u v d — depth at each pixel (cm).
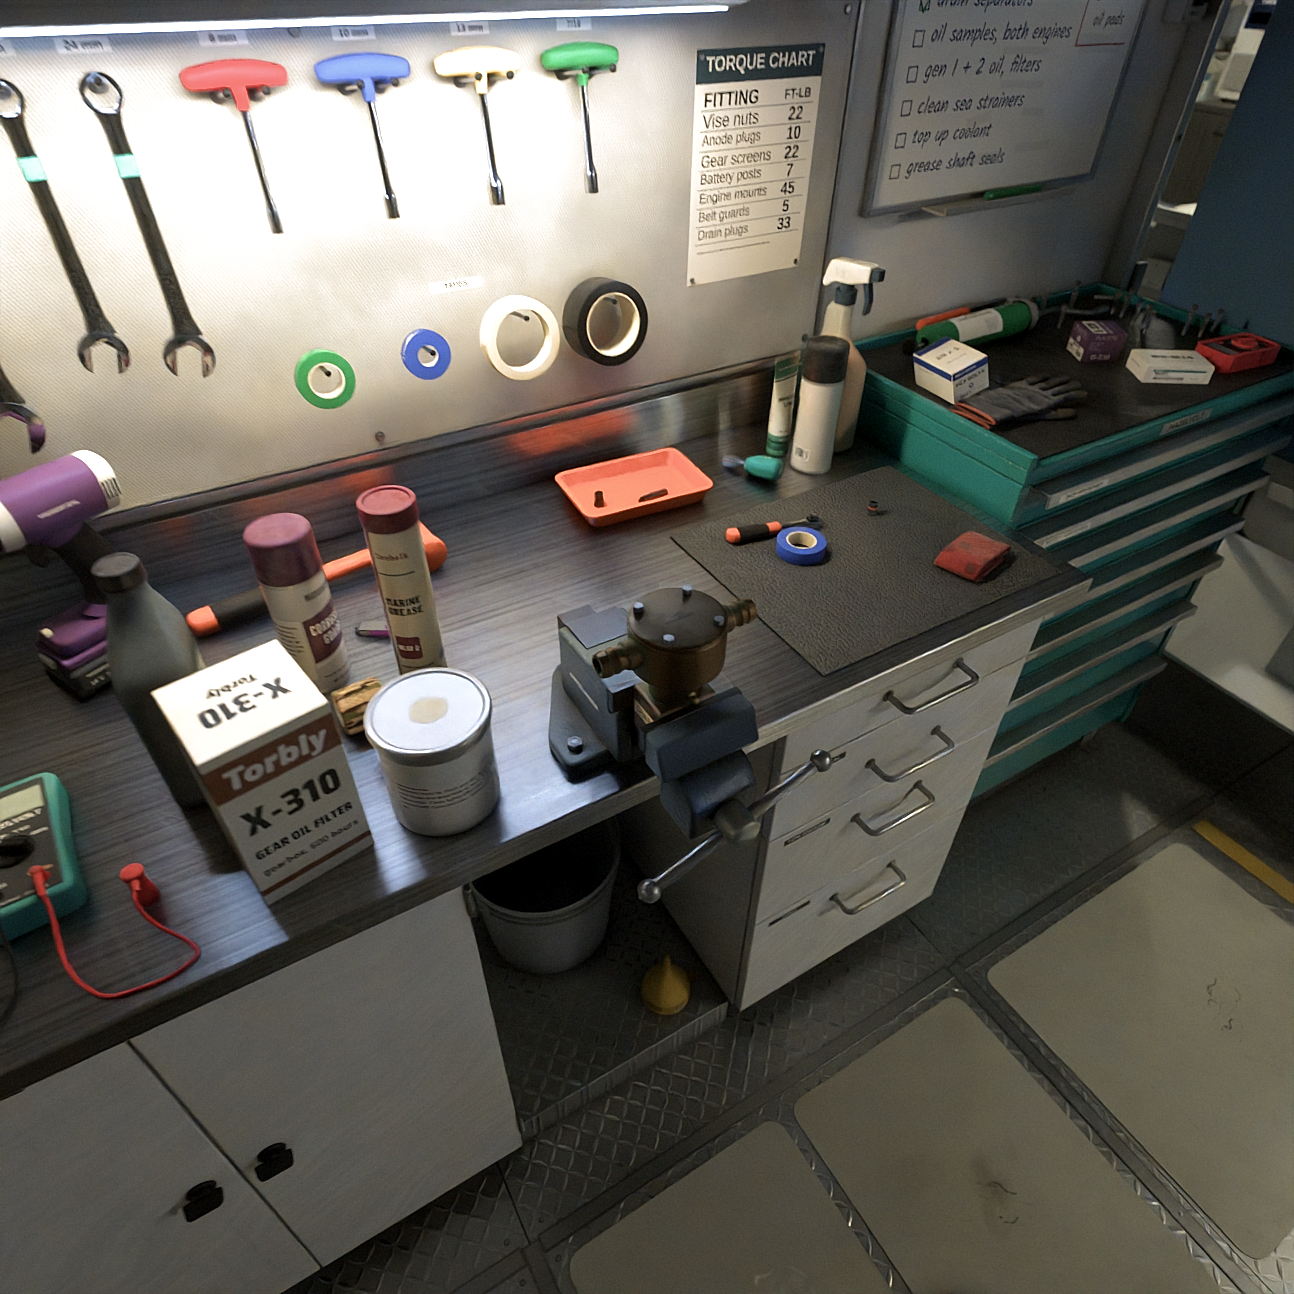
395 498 83.2
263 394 105.0
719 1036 156.6
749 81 112.6
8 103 77.6
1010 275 163.5
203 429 102.2
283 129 89.4
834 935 154.5
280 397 106.2
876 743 118.9
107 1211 88.2
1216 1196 137.6
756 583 111.9
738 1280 128.4
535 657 100.7
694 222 120.2
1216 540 163.7
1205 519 164.8
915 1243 132.2
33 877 71.7
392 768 75.3
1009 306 153.7
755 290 134.3
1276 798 201.0
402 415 114.1
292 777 69.4
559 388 124.2
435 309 108.4
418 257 105.2
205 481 105.7
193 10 69.1
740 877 131.2
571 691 91.3
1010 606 109.3
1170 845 190.1
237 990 79.2
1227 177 158.9
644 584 112.0
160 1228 95.2
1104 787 202.9
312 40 87.7
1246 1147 143.2
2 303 85.6
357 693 88.6
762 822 119.0
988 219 152.1
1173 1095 149.4
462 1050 107.7
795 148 121.8
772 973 149.2
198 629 101.1
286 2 71.8
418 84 93.4
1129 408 135.0
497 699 95.2
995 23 128.6
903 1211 135.5
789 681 98.0
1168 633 188.6
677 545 119.1
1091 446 125.9
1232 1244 132.8
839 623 105.8
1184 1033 157.8
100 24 66.8
